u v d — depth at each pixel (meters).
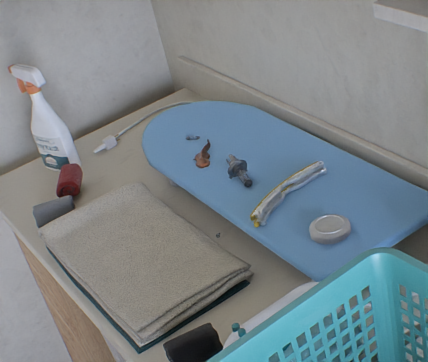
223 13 1.842
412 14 0.885
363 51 1.466
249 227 1.442
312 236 1.367
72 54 2.082
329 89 1.622
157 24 2.183
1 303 2.254
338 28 1.497
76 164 1.844
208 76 2.023
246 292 1.427
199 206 1.686
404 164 1.496
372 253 1.027
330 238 1.345
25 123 2.083
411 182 1.502
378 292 1.051
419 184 1.484
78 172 1.825
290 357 0.992
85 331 2.298
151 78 2.243
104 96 2.182
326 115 1.679
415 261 0.997
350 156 1.568
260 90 1.870
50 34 2.027
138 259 1.503
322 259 1.323
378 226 1.367
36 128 1.879
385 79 1.451
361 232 1.362
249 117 1.786
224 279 1.415
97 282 1.468
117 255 1.524
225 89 1.977
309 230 1.377
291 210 1.457
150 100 2.269
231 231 1.589
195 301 1.388
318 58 1.601
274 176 1.563
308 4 1.541
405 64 1.384
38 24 2.000
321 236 1.348
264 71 1.811
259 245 1.533
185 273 1.446
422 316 1.018
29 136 2.104
